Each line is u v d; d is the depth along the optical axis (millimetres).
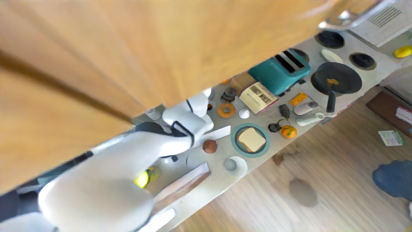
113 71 108
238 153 614
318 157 1503
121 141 235
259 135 614
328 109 604
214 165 591
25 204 315
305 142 1563
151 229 447
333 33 928
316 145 1554
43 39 69
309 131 1615
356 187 1400
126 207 157
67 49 79
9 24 59
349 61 852
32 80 71
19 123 84
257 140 604
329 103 625
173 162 590
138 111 181
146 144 240
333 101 624
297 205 1321
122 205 158
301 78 593
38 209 344
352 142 1582
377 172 1463
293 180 1405
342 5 200
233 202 1313
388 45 920
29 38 66
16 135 90
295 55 601
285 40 199
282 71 565
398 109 1751
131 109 168
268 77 641
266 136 633
